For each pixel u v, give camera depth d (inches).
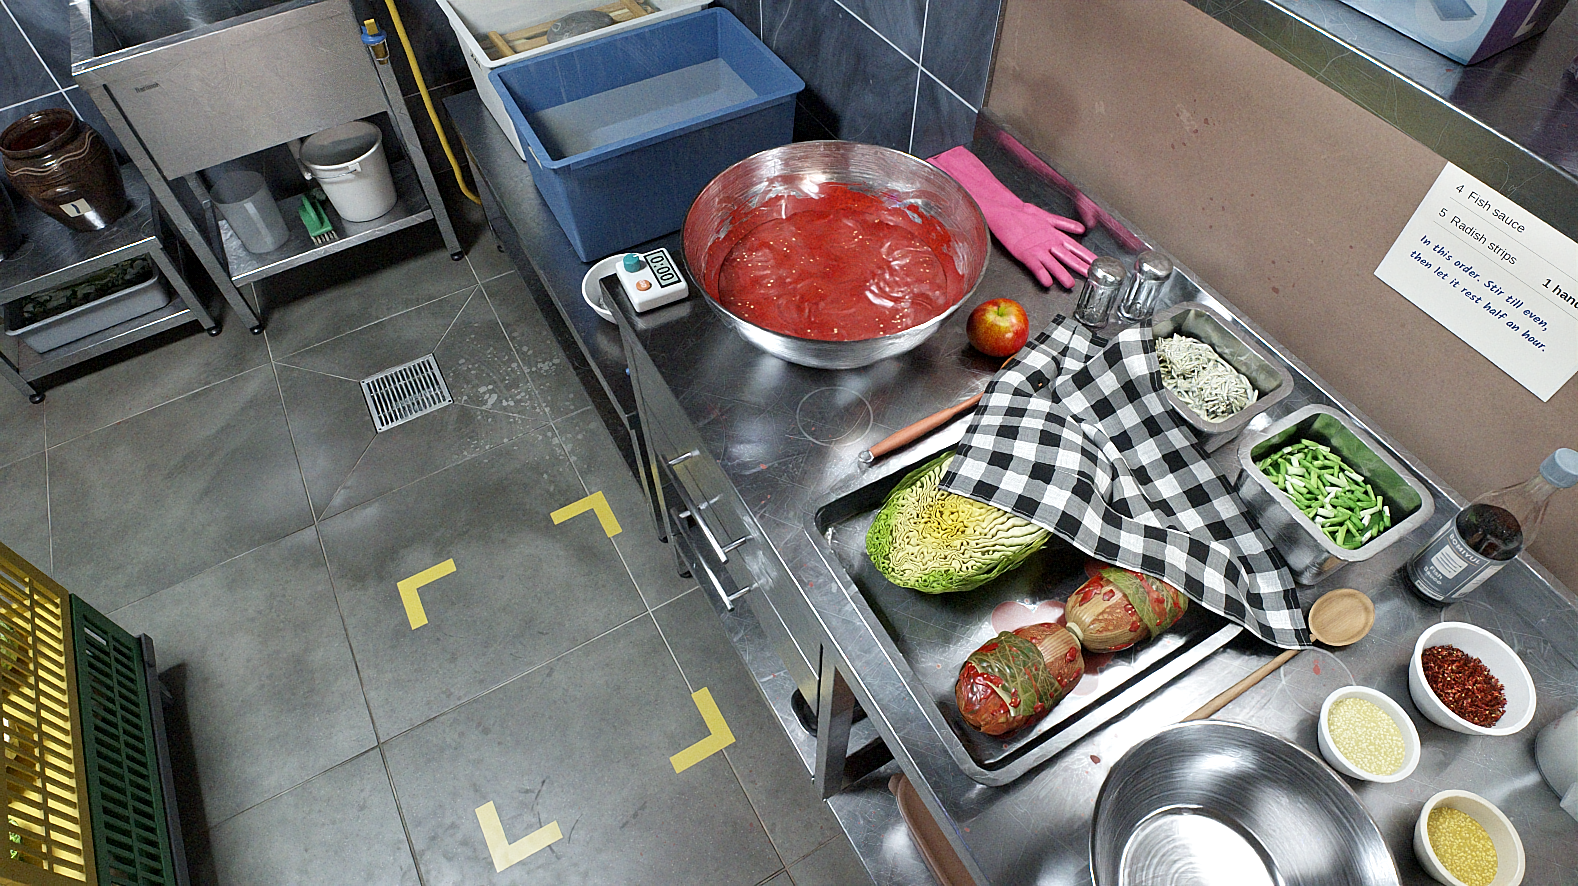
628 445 78.98
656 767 66.72
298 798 65.16
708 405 44.22
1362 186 37.08
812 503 38.78
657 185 69.61
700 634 73.37
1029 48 51.66
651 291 47.55
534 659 72.06
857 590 36.19
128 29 80.18
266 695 70.10
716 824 64.17
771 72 72.11
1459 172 33.14
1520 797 32.13
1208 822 31.89
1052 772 33.16
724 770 66.57
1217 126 42.42
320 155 92.42
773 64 71.29
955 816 32.23
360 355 92.91
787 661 49.56
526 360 92.19
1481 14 20.63
